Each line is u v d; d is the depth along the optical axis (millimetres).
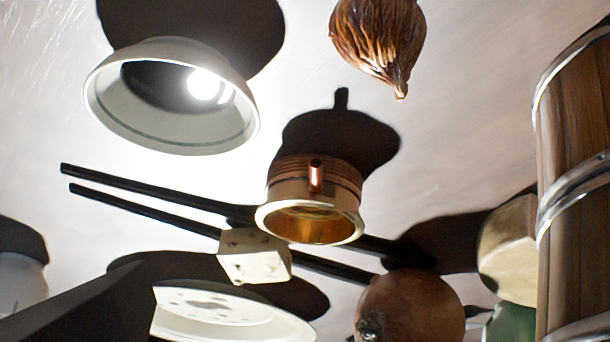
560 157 246
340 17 224
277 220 370
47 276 581
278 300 560
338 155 345
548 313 227
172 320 619
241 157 357
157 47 256
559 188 240
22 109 336
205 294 554
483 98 290
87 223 460
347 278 479
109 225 459
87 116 336
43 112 337
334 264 476
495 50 262
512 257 370
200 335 635
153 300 126
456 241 422
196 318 622
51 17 269
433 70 277
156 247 484
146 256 503
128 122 306
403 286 433
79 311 98
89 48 286
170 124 314
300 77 291
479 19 247
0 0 261
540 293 243
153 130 313
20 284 517
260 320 603
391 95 296
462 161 338
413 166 347
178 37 273
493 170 342
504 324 489
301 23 261
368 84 291
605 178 219
